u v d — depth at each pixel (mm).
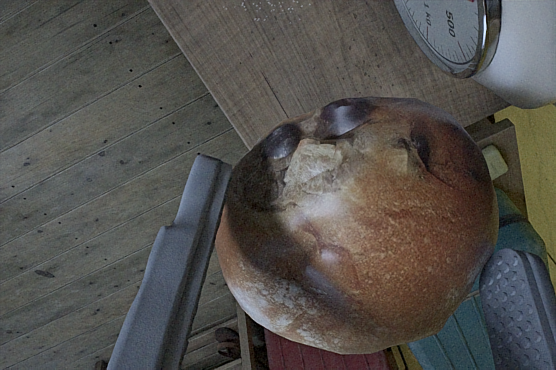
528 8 183
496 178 1042
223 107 335
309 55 320
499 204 967
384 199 122
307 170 127
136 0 1108
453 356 1096
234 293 155
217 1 287
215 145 1412
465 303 954
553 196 1224
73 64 1182
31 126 1271
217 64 313
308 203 126
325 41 315
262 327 2080
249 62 316
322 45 317
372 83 343
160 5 283
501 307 143
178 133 1363
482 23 193
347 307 135
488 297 151
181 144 1389
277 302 142
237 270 145
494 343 142
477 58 212
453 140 134
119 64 1201
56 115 1263
